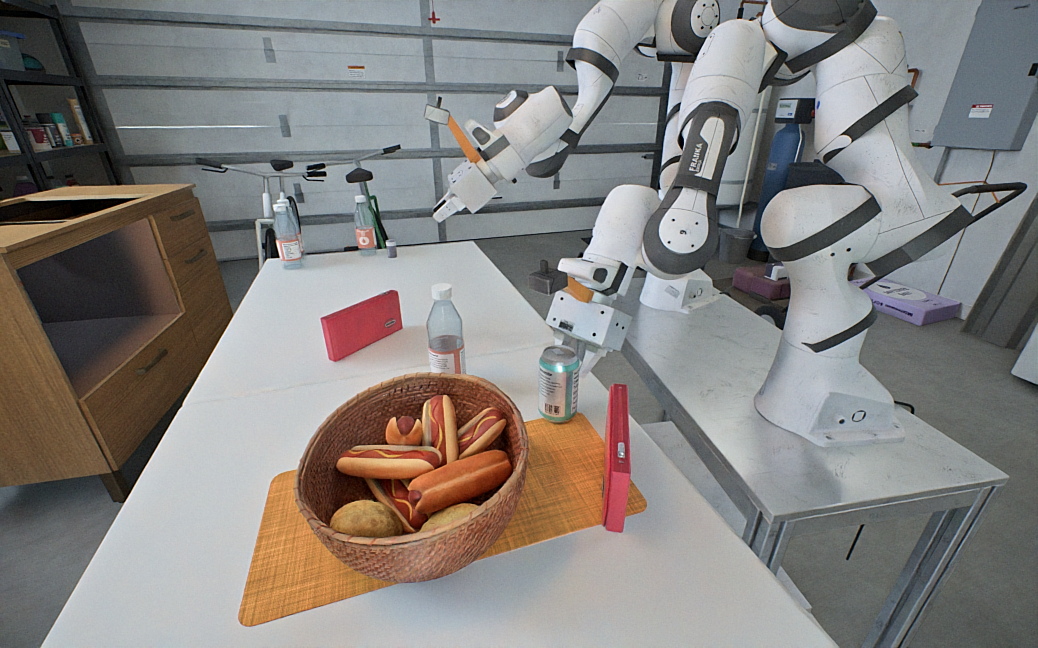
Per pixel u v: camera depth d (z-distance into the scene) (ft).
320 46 11.687
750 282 9.170
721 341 3.401
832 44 2.090
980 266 9.129
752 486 2.089
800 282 2.226
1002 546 4.538
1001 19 8.053
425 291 4.256
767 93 12.329
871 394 2.332
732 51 2.200
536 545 1.776
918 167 1.987
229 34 11.000
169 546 1.767
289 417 2.509
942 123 9.071
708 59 2.255
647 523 1.872
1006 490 5.209
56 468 4.608
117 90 10.738
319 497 1.754
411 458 1.817
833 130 2.106
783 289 8.753
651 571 1.677
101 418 4.607
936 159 9.581
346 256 5.263
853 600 4.033
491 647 1.438
